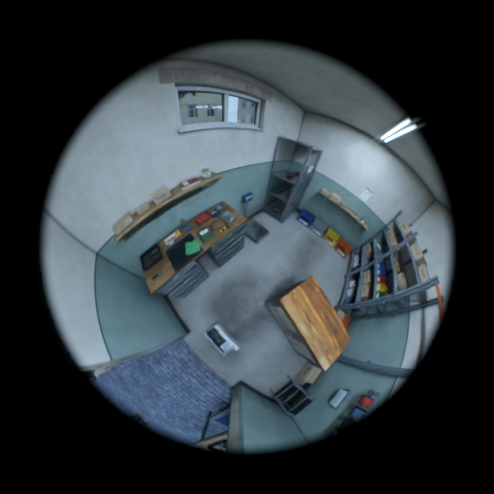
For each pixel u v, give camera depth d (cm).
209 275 182.5
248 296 168.4
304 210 277.4
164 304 124.3
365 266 138.0
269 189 226.5
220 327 116.5
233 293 169.3
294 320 82.2
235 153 108.4
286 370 97.2
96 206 30.0
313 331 74.8
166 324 93.1
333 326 75.1
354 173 121.6
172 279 99.2
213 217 136.2
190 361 97.0
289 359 108.9
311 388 59.4
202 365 96.6
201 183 90.5
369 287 110.3
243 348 120.9
